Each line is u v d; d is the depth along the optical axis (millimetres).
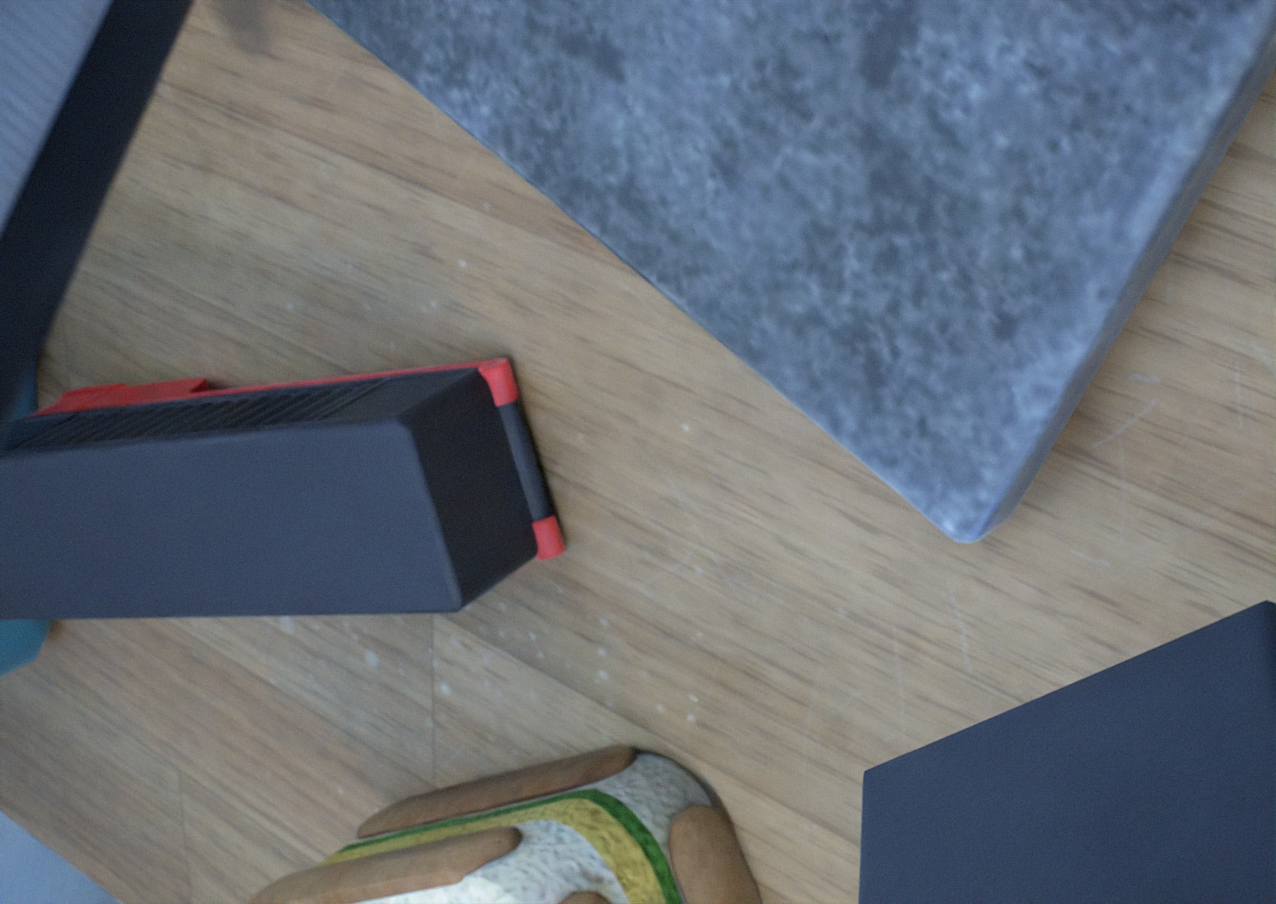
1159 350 262
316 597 342
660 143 282
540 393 337
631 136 285
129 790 478
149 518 357
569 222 319
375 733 404
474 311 340
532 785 356
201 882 473
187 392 380
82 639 465
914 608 304
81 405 399
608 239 295
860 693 318
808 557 314
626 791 342
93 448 358
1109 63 235
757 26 264
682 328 312
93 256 404
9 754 512
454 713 385
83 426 380
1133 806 75
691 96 276
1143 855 74
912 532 299
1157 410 265
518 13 289
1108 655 285
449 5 297
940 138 253
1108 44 234
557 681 363
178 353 398
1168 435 266
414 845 354
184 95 367
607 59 282
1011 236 252
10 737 508
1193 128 231
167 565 359
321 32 338
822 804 332
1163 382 263
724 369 310
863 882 82
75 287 412
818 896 341
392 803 410
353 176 346
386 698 398
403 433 319
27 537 377
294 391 358
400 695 394
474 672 377
